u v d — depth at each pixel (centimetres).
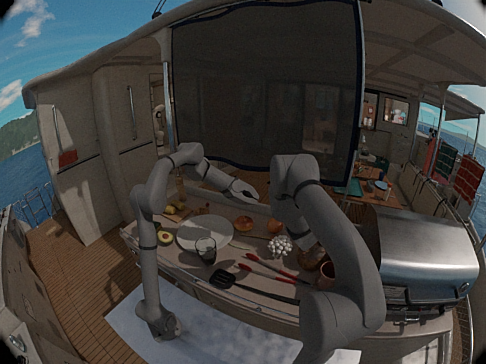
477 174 58.0
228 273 65.3
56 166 124.1
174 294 55.5
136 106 176.5
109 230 202.0
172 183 328.7
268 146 87.8
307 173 25.3
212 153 107.5
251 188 66.3
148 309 36.2
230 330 44.5
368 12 49.9
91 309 96.5
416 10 27.4
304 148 81.2
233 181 63.8
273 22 61.3
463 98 110.0
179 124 104.6
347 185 76.0
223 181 62.6
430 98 223.4
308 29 57.2
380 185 161.0
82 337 65.9
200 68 85.7
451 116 241.0
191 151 52.2
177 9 65.5
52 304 76.9
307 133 77.5
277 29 62.8
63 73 89.8
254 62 70.8
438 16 19.8
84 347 58.0
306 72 66.9
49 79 81.0
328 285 53.1
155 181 37.6
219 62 81.8
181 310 49.8
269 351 37.5
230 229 87.6
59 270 119.5
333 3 44.0
